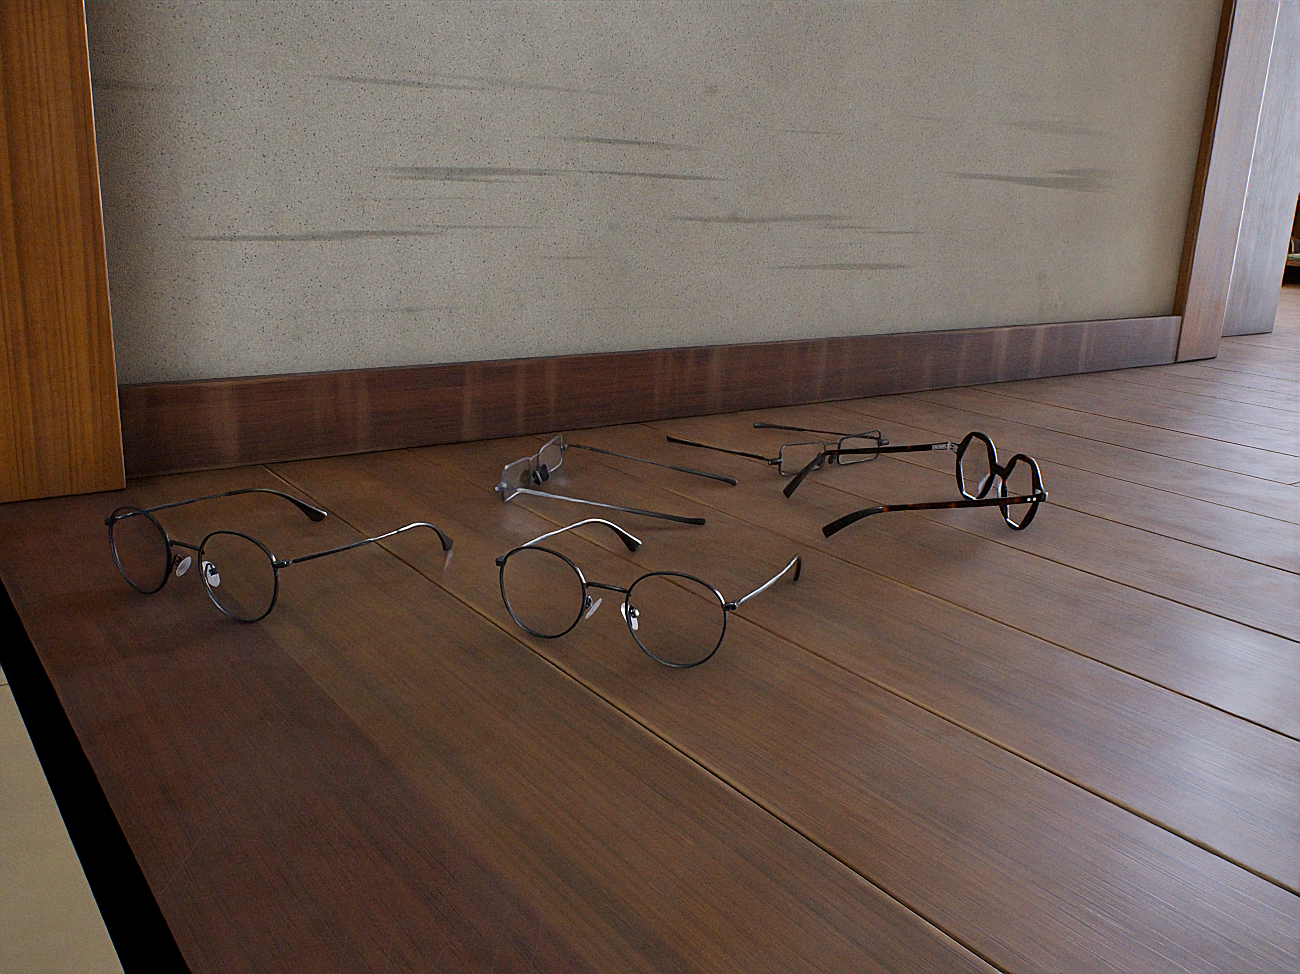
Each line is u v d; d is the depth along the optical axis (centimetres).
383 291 90.1
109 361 75.6
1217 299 160.6
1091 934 35.4
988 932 35.3
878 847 39.6
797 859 38.7
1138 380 142.5
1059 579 67.9
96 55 74.7
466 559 67.2
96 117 75.5
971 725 48.9
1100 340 146.5
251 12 79.5
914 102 119.0
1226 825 41.9
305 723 46.7
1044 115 131.7
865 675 53.5
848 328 121.4
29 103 69.4
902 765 45.3
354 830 39.3
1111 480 91.9
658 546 71.0
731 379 111.5
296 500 71.7
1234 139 153.2
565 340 101.1
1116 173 142.4
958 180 125.9
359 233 87.8
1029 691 52.5
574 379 100.8
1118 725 49.5
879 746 46.8
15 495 74.2
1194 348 160.2
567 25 93.8
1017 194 132.3
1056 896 37.3
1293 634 60.7
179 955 32.8
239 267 83.2
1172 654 57.4
